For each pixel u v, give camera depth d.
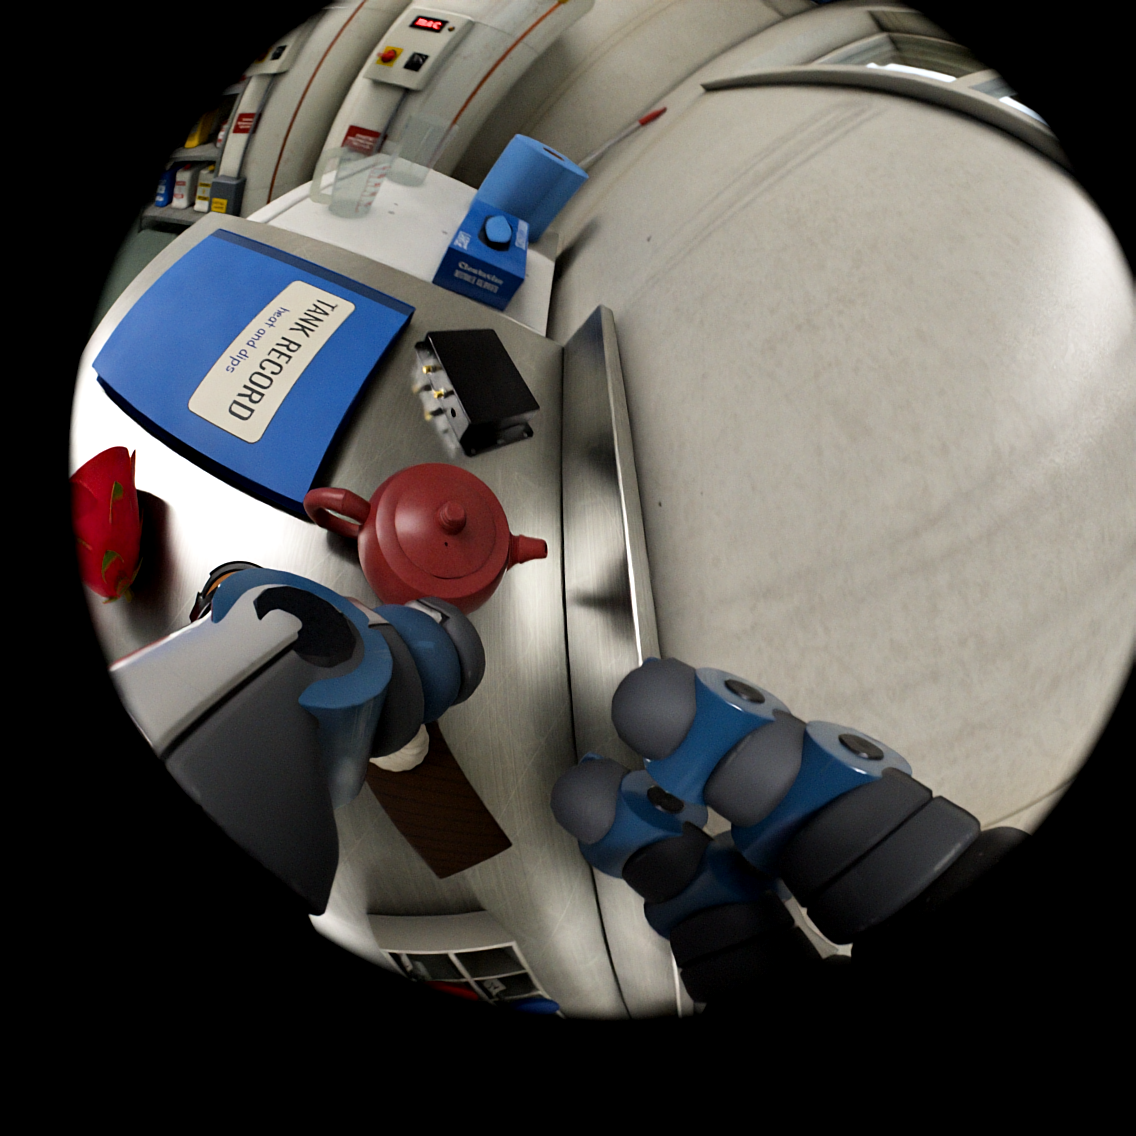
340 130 0.396
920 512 0.116
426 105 0.461
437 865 0.066
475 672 0.055
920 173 0.113
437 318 0.295
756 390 0.214
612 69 0.718
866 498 0.140
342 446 0.185
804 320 0.194
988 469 0.090
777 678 0.146
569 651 0.230
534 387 0.347
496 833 0.098
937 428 0.116
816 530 0.158
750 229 0.256
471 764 0.144
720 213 0.300
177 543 0.068
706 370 0.257
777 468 0.187
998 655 0.062
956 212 0.096
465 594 0.151
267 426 0.132
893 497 0.129
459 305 0.325
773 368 0.207
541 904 0.089
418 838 0.073
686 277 0.314
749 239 0.254
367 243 0.319
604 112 0.920
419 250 0.386
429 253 0.398
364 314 0.214
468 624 0.061
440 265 0.356
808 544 0.159
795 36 0.252
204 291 0.091
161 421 0.062
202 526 0.088
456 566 0.151
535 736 0.181
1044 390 0.064
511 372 0.293
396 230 0.368
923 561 0.109
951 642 0.084
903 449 0.129
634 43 0.589
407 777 0.094
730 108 0.367
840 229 0.177
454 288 0.394
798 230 0.210
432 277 0.382
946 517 0.104
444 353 0.249
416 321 0.275
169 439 0.074
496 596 0.220
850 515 0.145
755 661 0.159
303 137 0.366
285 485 0.132
